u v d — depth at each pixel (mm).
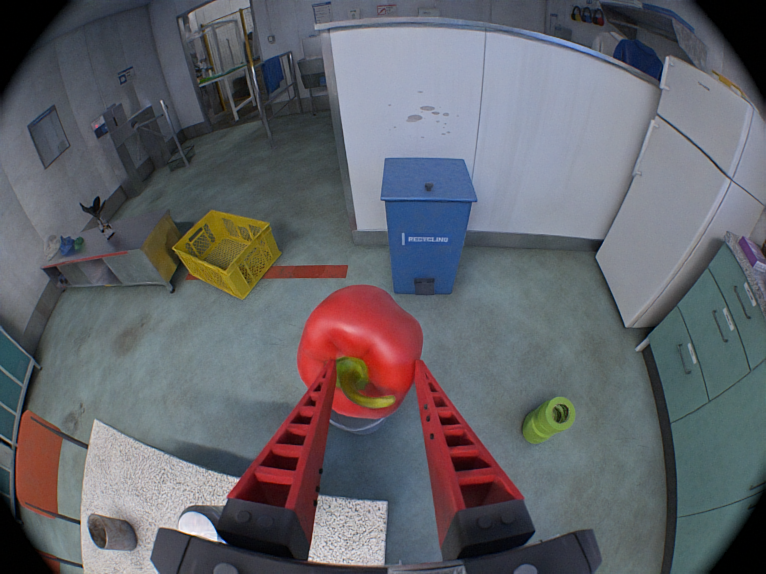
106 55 1524
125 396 1223
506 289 1537
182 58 2651
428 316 1468
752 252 397
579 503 830
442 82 1009
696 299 751
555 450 1002
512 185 1387
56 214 1662
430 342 1380
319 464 102
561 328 1361
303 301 1572
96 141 2013
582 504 823
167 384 1284
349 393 146
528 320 1409
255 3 2200
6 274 1004
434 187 1084
